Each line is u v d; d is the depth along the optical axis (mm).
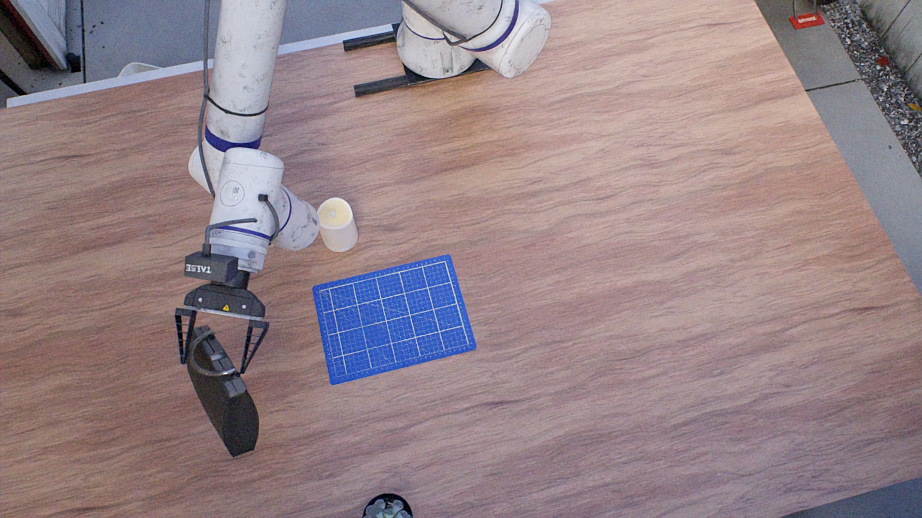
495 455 1387
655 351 1475
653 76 1766
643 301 1521
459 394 1436
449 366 1460
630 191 1631
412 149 1675
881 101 2812
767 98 1740
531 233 1586
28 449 1388
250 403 1151
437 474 1372
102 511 1342
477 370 1457
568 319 1503
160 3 2995
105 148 1673
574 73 1769
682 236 1585
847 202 1622
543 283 1537
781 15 2983
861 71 2873
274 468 1375
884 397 1438
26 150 1669
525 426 1410
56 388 1438
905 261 2520
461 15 1280
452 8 1241
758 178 1647
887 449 1395
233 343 1478
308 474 1371
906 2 2751
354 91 1743
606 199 1622
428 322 1497
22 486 1359
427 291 1525
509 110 1722
